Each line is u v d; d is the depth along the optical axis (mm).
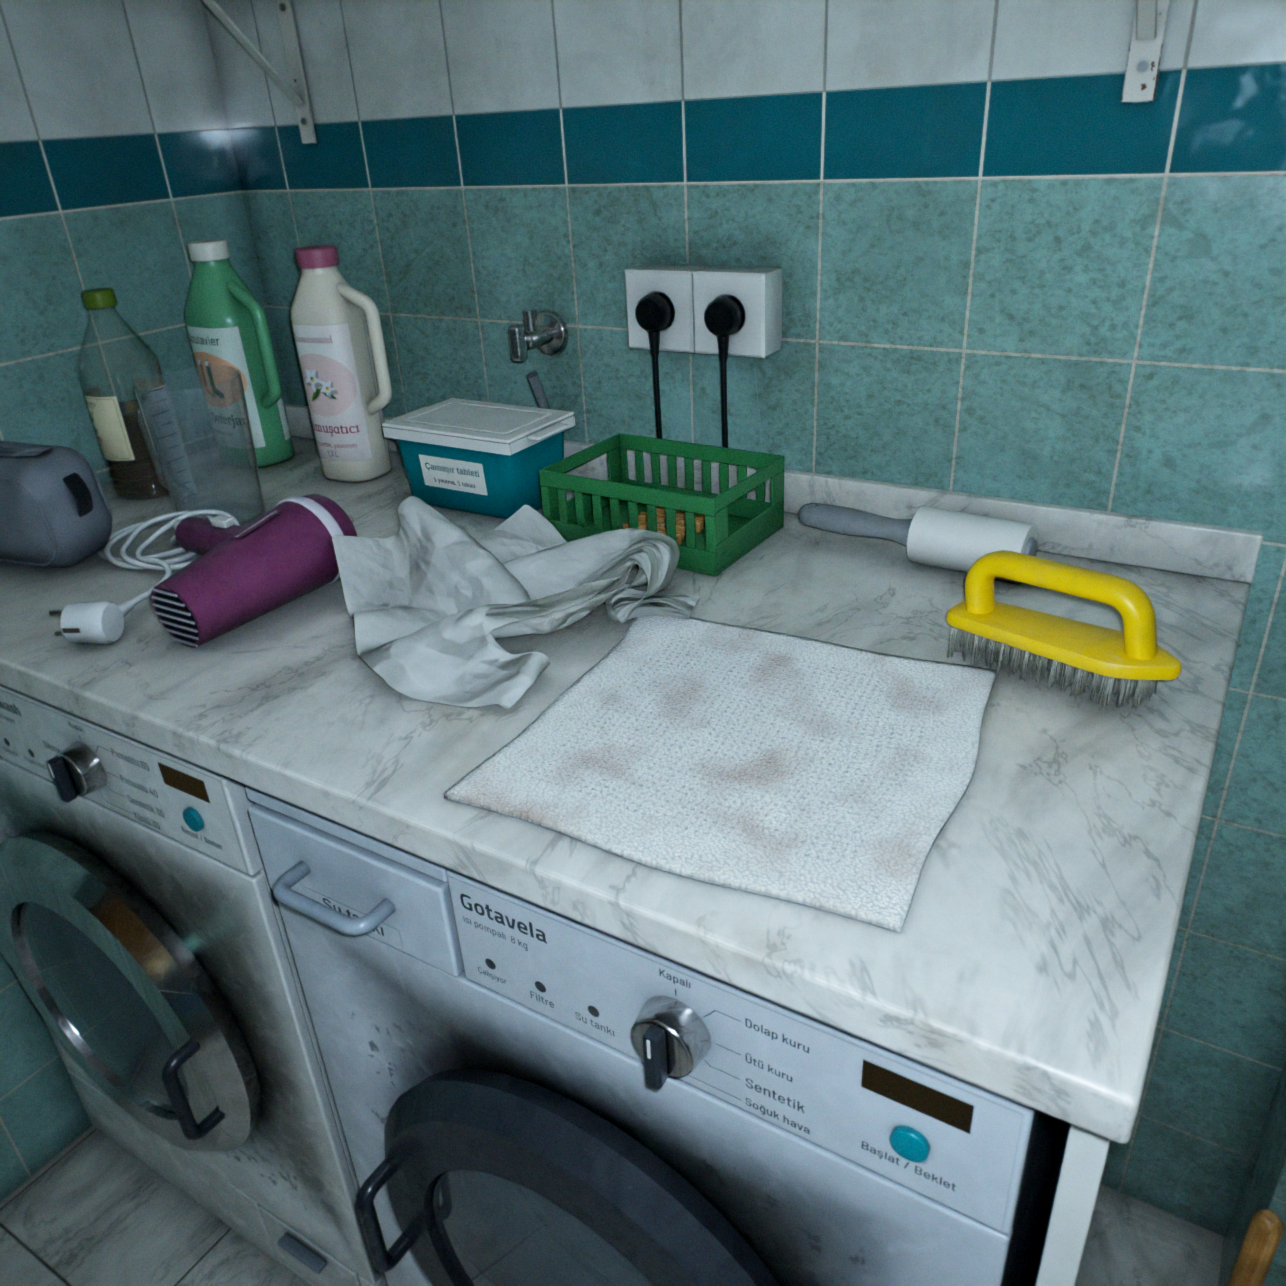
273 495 1216
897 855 574
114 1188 1398
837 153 956
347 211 1301
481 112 1138
